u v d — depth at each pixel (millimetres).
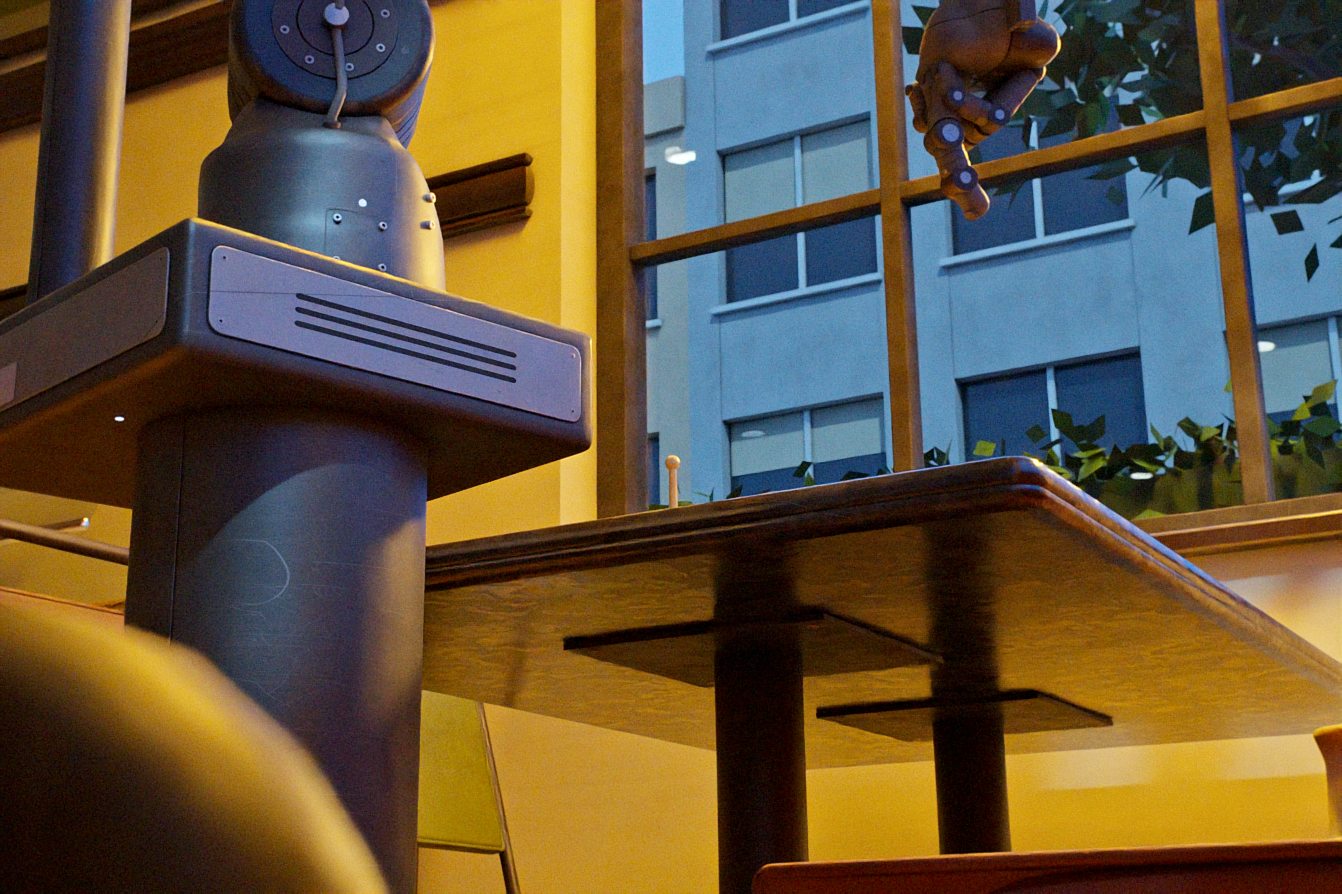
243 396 1056
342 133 1146
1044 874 631
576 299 2999
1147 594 1416
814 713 1989
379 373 1068
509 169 3055
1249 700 1928
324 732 1029
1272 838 2232
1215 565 2343
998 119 1370
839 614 1477
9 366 1128
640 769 2681
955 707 1918
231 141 1156
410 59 1186
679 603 1429
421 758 2412
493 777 2558
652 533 1279
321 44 1173
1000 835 1957
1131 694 1885
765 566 1310
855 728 2103
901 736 2126
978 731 1981
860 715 1965
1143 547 1338
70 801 90
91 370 1053
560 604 1427
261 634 1032
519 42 3132
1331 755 1338
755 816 1548
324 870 91
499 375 1128
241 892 87
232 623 1034
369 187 1144
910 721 2012
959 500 1171
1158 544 1380
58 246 1253
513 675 1734
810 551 1267
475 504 2945
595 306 3048
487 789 2527
